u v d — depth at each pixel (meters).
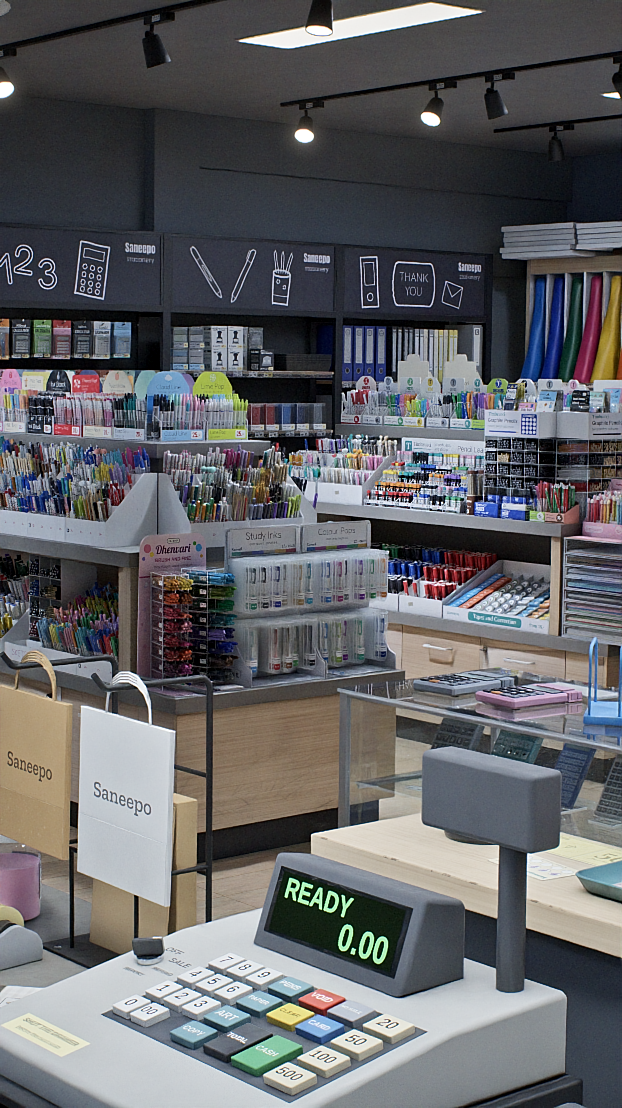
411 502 8.317
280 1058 1.568
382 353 11.131
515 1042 1.643
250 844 6.443
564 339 11.660
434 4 7.198
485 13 7.424
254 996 1.686
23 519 6.850
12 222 9.868
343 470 8.650
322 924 1.764
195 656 6.385
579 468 7.776
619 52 8.258
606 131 11.066
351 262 10.911
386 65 8.741
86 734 2.268
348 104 10.061
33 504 6.795
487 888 1.857
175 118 10.358
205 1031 1.630
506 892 1.672
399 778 4.166
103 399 6.986
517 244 11.665
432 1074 1.581
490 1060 1.625
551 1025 1.671
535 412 7.783
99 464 6.746
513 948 1.675
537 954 1.844
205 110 10.358
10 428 7.407
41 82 9.375
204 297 10.267
